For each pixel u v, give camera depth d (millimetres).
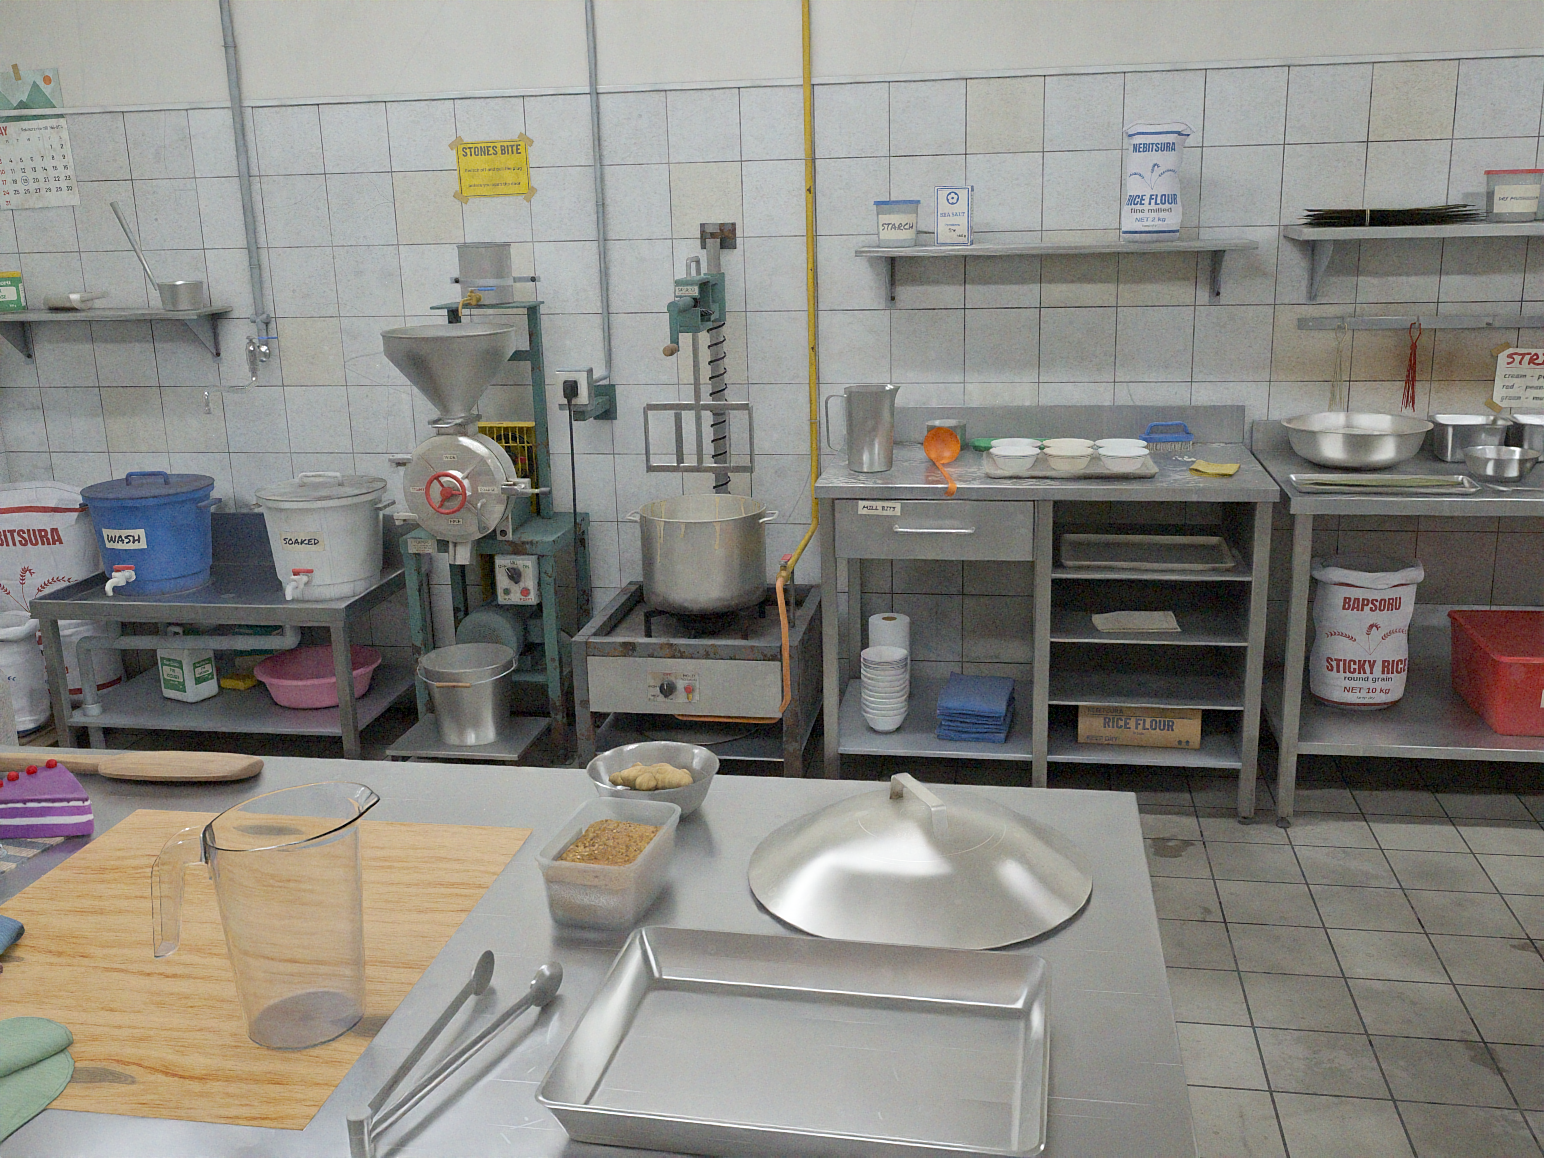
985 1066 1188
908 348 3963
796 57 3818
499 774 1821
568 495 4236
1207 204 3742
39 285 4345
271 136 4109
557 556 4290
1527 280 3662
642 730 3883
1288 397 3831
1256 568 3364
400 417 4261
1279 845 3415
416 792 1772
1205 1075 2545
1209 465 3511
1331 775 3806
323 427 4309
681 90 3889
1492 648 3453
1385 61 3585
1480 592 3876
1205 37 3643
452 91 3992
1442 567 3876
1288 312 3777
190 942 1424
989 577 4089
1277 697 3753
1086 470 3540
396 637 4446
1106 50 3689
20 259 4334
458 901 1492
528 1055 1222
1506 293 3678
